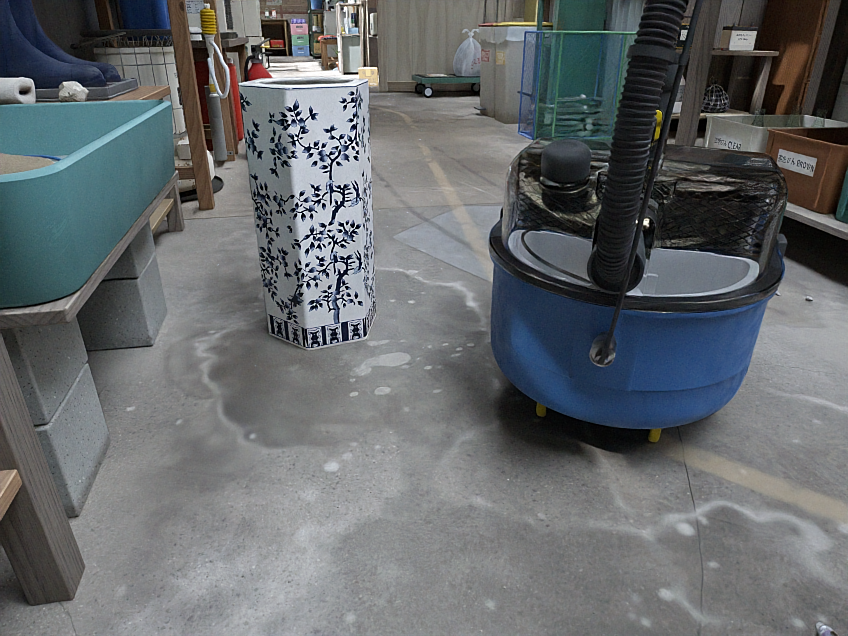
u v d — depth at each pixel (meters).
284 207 0.975
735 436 0.854
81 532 0.685
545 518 0.711
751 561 0.650
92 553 0.657
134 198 0.803
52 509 0.574
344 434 0.858
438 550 0.666
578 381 0.737
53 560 0.573
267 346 1.094
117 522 0.700
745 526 0.696
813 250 1.591
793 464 0.798
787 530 0.690
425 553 0.662
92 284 0.641
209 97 2.303
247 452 0.820
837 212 1.384
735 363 0.732
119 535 0.681
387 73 5.447
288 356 1.060
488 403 0.930
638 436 0.854
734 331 0.698
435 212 1.897
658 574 0.636
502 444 0.838
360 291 1.072
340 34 7.517
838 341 1.118
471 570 0.641
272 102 0.903
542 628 0.578
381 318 1.202
